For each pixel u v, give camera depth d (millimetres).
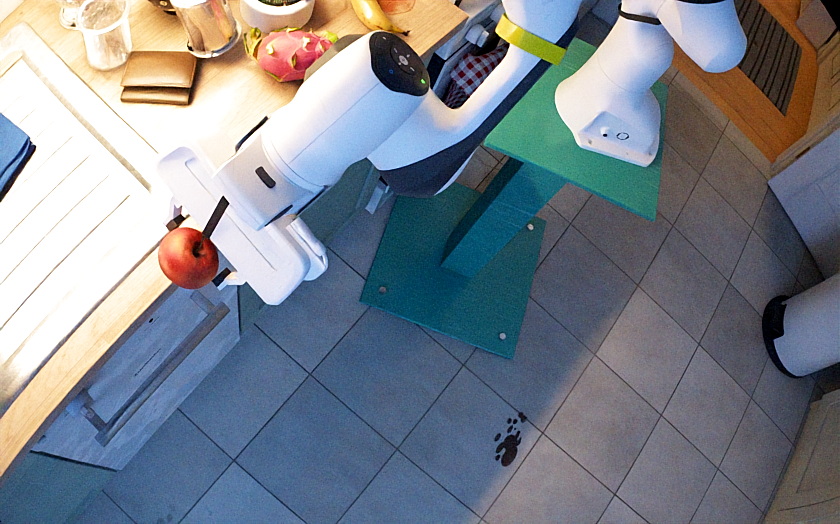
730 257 2151
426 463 1655
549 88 1126
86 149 781
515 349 1822
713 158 2292
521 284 1879
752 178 2325
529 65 563
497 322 1821
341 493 1577
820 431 1843
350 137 529
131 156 788
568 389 1822
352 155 548
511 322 1832
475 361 1781
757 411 1973
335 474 1589
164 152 606
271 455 1565
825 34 2787
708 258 2119
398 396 1696
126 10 749
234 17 899
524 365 1813
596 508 1724
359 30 944
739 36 766
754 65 2607
